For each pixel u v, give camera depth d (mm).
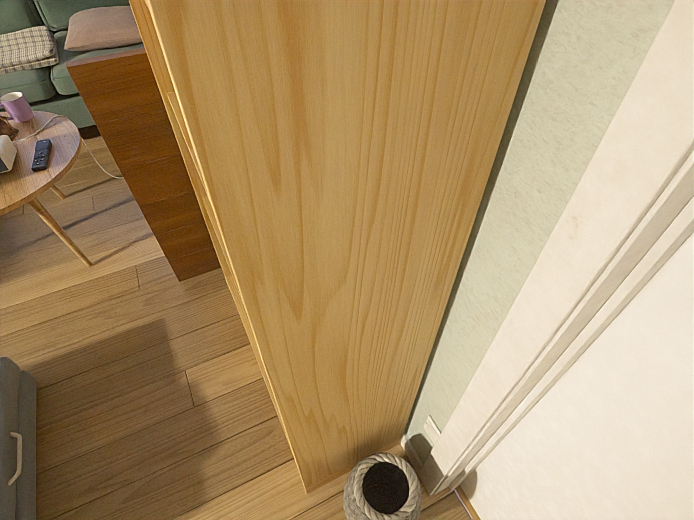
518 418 698
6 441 1042
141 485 1116
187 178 1232
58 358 1370
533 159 412
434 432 916
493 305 561
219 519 1065
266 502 1094
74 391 1293
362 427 906
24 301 1525
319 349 558
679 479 466
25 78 1846
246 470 1147
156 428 1221
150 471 1140
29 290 1560
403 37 290
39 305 1514
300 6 244
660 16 269
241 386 1315
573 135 361
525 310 484
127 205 1895
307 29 256
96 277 1608
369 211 406
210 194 308
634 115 296
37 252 1693
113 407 1261
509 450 807
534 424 699
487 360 600
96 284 1583
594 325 471
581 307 418
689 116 264
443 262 549
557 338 465
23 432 1133
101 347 1400
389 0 267
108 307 1512
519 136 419
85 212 1861
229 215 329
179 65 236
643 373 466
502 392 591
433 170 407
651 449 489
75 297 1540
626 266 385
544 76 368
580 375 560
